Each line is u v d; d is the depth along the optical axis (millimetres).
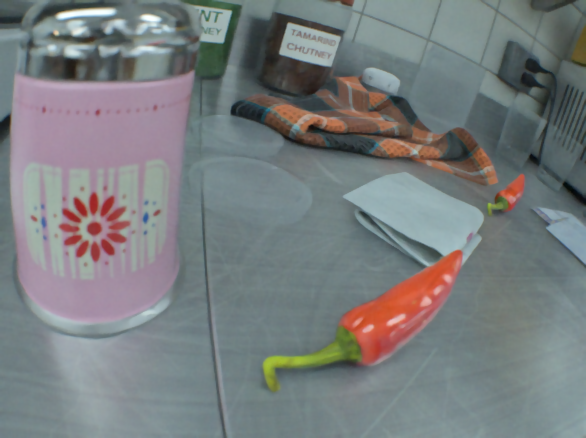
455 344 163
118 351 113
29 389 85
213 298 149
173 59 91
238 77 510
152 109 93
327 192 262
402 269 206
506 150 723
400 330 131
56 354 101
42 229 94
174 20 84
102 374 103
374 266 201
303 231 211
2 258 123
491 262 245
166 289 138
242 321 143
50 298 107
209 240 180
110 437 86
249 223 202
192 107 343
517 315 197
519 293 220
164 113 98
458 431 119
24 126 80
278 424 109
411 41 630
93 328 113
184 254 166
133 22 75
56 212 91
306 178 272
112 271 109
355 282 184
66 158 84
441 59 662
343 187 277
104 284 110
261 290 161
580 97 593
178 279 146
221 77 485
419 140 469
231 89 438
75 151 84
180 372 115
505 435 118
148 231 114
